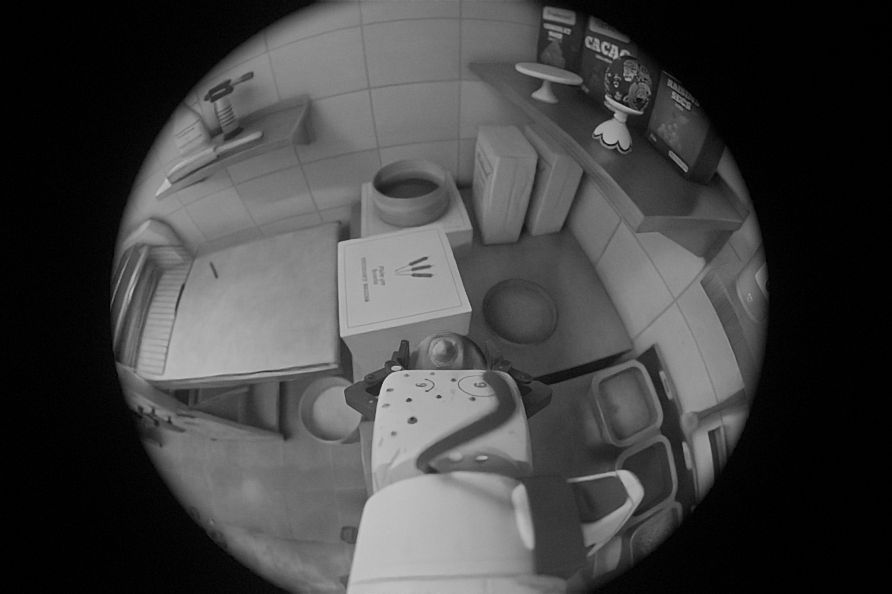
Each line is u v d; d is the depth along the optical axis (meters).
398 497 0.095
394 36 0.505
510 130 0.665
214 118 0.534
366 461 0.528
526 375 0.231
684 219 0.246
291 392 1.486
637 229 0.253
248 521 1.040
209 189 0.724
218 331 0.689
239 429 1.002
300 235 0.880
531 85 0.469
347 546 1.041
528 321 0.693
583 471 0.499
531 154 0.595
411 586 0.056
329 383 1.298
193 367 0.624
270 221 0.921
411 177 0.799
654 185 0.273
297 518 1.101
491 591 0.052
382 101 0.667
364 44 0.509
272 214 0.899
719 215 0.257
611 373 0.550
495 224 0.763
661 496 0.406
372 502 0.102
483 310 0.688
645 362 0.587
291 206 0.895
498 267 0.790
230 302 0.742
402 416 0.164
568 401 0.586
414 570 0.062
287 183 0.815
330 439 1.200
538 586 0.055
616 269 0.683
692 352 0.444
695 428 0.377
